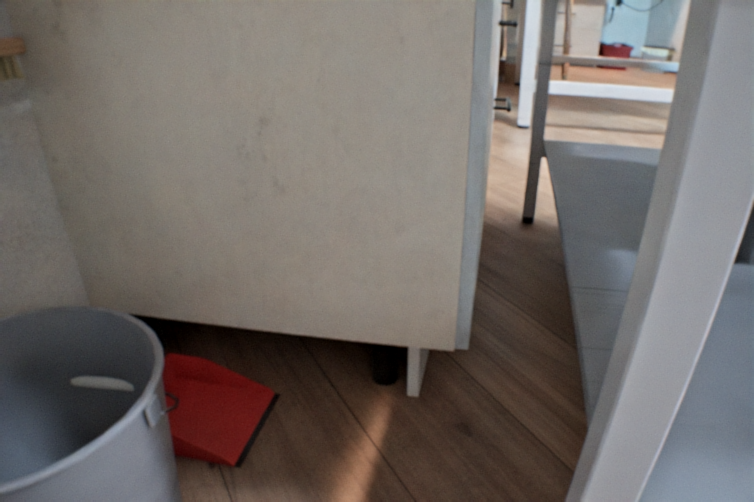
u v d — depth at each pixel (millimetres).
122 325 548
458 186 611
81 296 800
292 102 597
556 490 626
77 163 691
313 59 568
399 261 674
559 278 1105
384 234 659
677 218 198
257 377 826
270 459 676
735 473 374
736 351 512
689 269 207
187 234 714
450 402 775
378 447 697
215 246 715
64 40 605
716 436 410
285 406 768
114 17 580
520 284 1084
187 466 661
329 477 650
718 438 408
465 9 514
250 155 639
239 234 699
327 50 560
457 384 811
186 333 931
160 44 588
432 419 744
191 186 676
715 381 472
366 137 602
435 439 709
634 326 232
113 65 611
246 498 618
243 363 857
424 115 577
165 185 682
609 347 525
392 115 584
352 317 731
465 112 567
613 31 4763
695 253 203
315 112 598
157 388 461
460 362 860
